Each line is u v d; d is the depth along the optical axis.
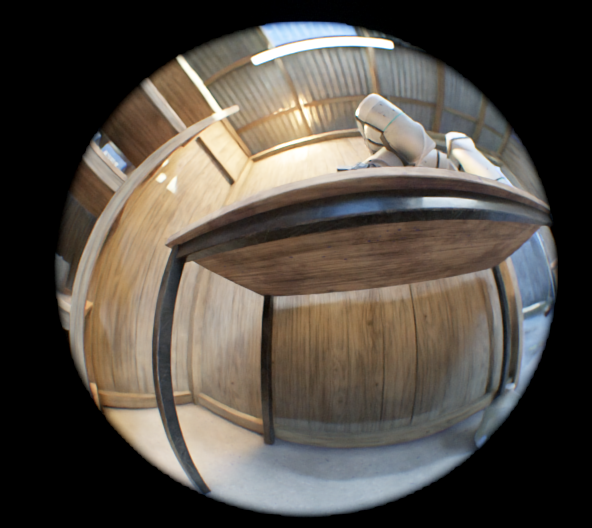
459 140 0.208
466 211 0.112
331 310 0.621
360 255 0.313
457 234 0.210
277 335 0.643
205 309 0.832
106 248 0.243
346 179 0.150
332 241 0.267
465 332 0.379
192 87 0.209
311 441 0.352
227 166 1.123
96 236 0.100
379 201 0.148
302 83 0.711
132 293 0.416
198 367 0.658
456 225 0.187
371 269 0.382
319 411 0.450
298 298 0.685
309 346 0.590
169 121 0.207
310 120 1.185
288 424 0.445
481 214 0.106
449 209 0.119
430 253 0.291
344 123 1.200
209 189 0.991
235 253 0.304
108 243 0.253
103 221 0.115
